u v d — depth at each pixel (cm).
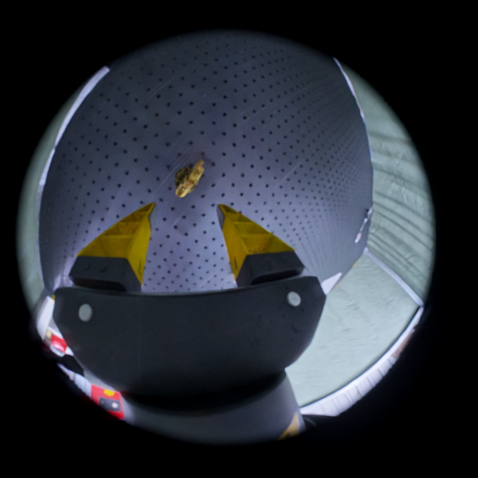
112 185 16.2
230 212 11.0
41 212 10.0
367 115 16.3
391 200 31.2
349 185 31.9
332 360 51.2
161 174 18.4
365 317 52.6
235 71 11.2
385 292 48.3
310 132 20.3
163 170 18.1
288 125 18.8
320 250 43.2
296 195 28.2
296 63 9.7
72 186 12.6
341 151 24.5
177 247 25.7
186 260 27.8
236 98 14.6
